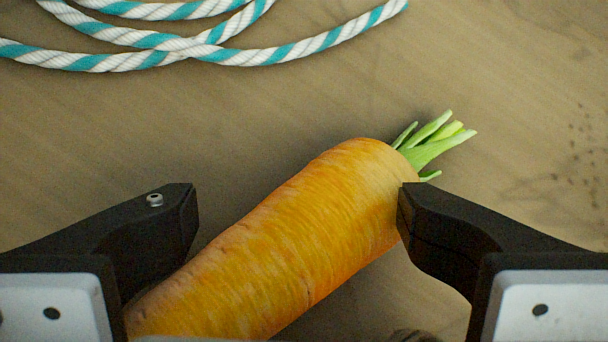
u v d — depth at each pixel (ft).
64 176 0.573
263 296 0.409
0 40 0.581
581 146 0.774
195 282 0.404
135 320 0.383
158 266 0.413
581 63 0.836
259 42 0.699
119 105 0.618
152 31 0.611
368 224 0.472
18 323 0.243
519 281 0.240
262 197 0.621
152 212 0.398
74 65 0.597
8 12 0.625
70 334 0.246
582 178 0.753
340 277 0.469
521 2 0.853
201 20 0.688
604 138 0.791
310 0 0.746
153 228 0.397
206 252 0.435
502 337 0.252
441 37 0.783
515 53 0.808
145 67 0.626
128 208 0.407
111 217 0.387
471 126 0.737
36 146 0.577
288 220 0.445
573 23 0.865
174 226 0.417
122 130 0.608
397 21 0.772
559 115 0.785
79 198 0.568
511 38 0.818
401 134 0.650
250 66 0.682
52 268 0.250
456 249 0.396
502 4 0.840
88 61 0.598
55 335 0.247
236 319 0.396
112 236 0.362
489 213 0.397
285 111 0.671
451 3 0.813
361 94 0.710
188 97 0.644
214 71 0.666
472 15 0.815
